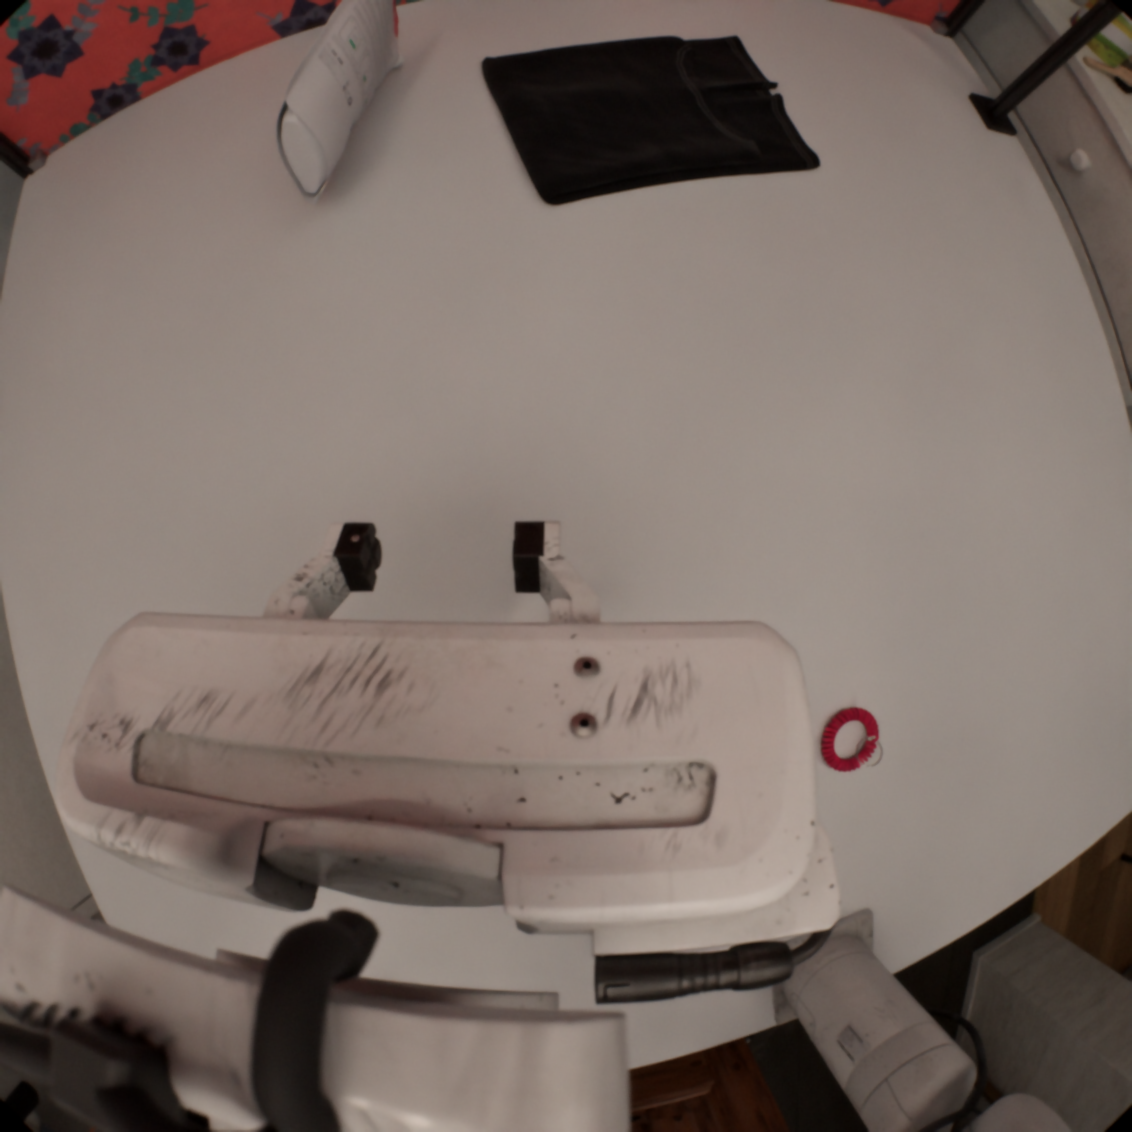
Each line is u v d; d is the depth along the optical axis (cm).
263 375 40.0
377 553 18.8
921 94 44.9
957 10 40.4
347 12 26.4
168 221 39.2
